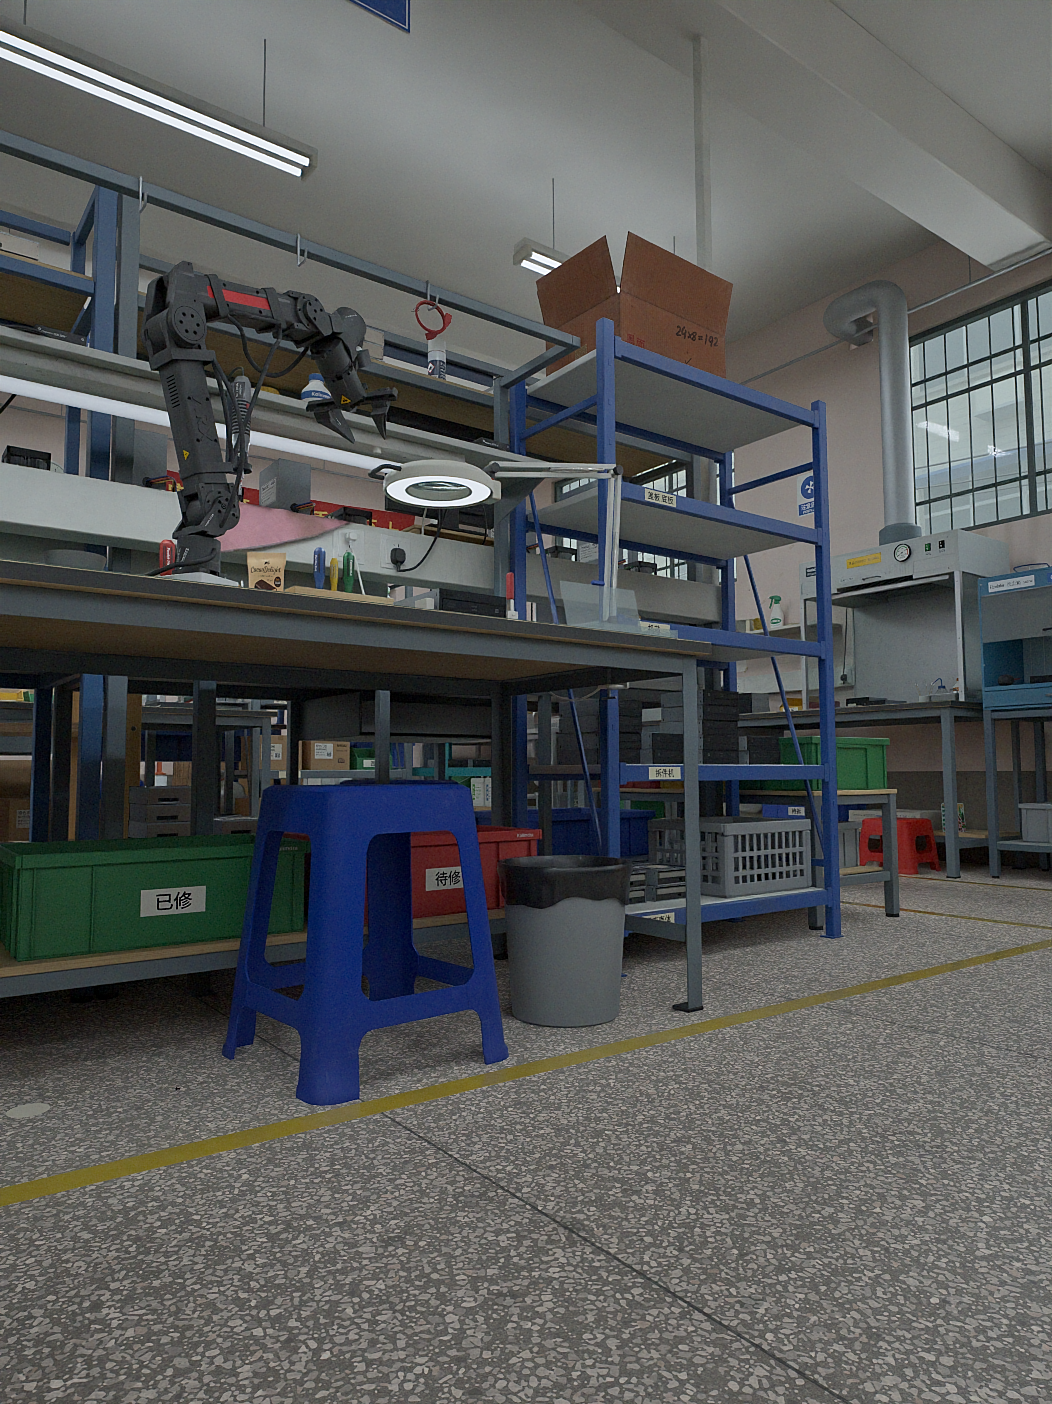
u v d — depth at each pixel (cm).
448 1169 112.1
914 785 508.8
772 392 599.5
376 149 433.2
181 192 464.5
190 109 346.0
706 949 250.6
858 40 360.3
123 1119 128.9
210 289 137.6
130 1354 76.6
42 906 150.6
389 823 147.5
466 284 553.1
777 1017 180.9
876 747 306.8
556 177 454.1
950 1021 177.4
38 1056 157.9
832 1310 82.4
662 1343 77.8
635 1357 75.9
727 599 304.3
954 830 415.1
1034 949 248.0
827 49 347.1
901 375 486.1
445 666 210.9
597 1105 133.5
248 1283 87.2
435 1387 72.3
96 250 206.4
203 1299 84.6
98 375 172.7
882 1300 84.0
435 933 190.1
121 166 444.5
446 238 505.5
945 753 419.2
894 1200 103.5
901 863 432.9
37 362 166.6
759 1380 73.0
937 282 510.4
